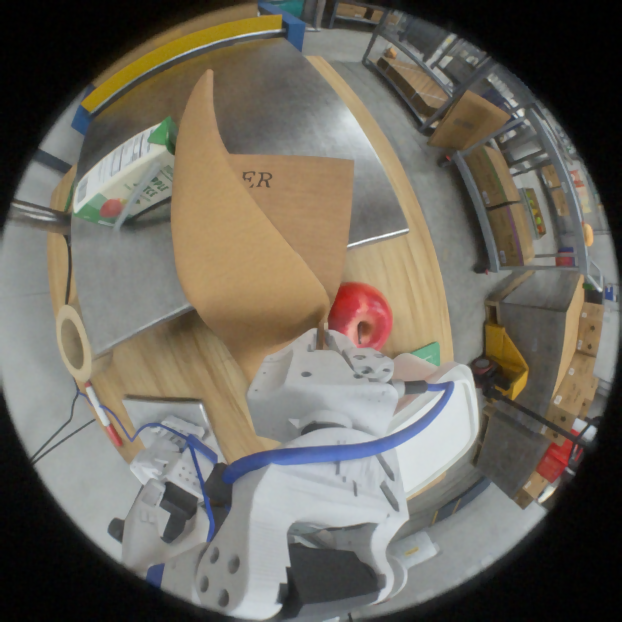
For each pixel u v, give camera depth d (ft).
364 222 0.508
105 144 0.336
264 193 0.456
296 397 0.239
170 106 0.365
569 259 3.597
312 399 0.237
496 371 3.179
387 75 2.384
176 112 0.378
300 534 0.811
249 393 0.255
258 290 0.420
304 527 0.800
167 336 0.690
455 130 2.366
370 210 0.505
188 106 0.189
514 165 2.324
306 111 0.440
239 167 0.434
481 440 4.192
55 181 0.737
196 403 0.700
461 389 0.497
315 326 0.569
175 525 0.581
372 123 0.662
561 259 3.789
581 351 1.614
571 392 1.320
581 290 1.643
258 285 0.409
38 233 0.680
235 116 0.417
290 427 0.256
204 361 0.720
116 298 0.449
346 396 0.230
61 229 0.362
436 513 5.160
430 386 0.299
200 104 0.170
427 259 0.770
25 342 0.507
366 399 0.229
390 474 0.194
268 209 0.462
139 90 0.294
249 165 0.439
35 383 0.527
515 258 2.472
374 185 0.497
